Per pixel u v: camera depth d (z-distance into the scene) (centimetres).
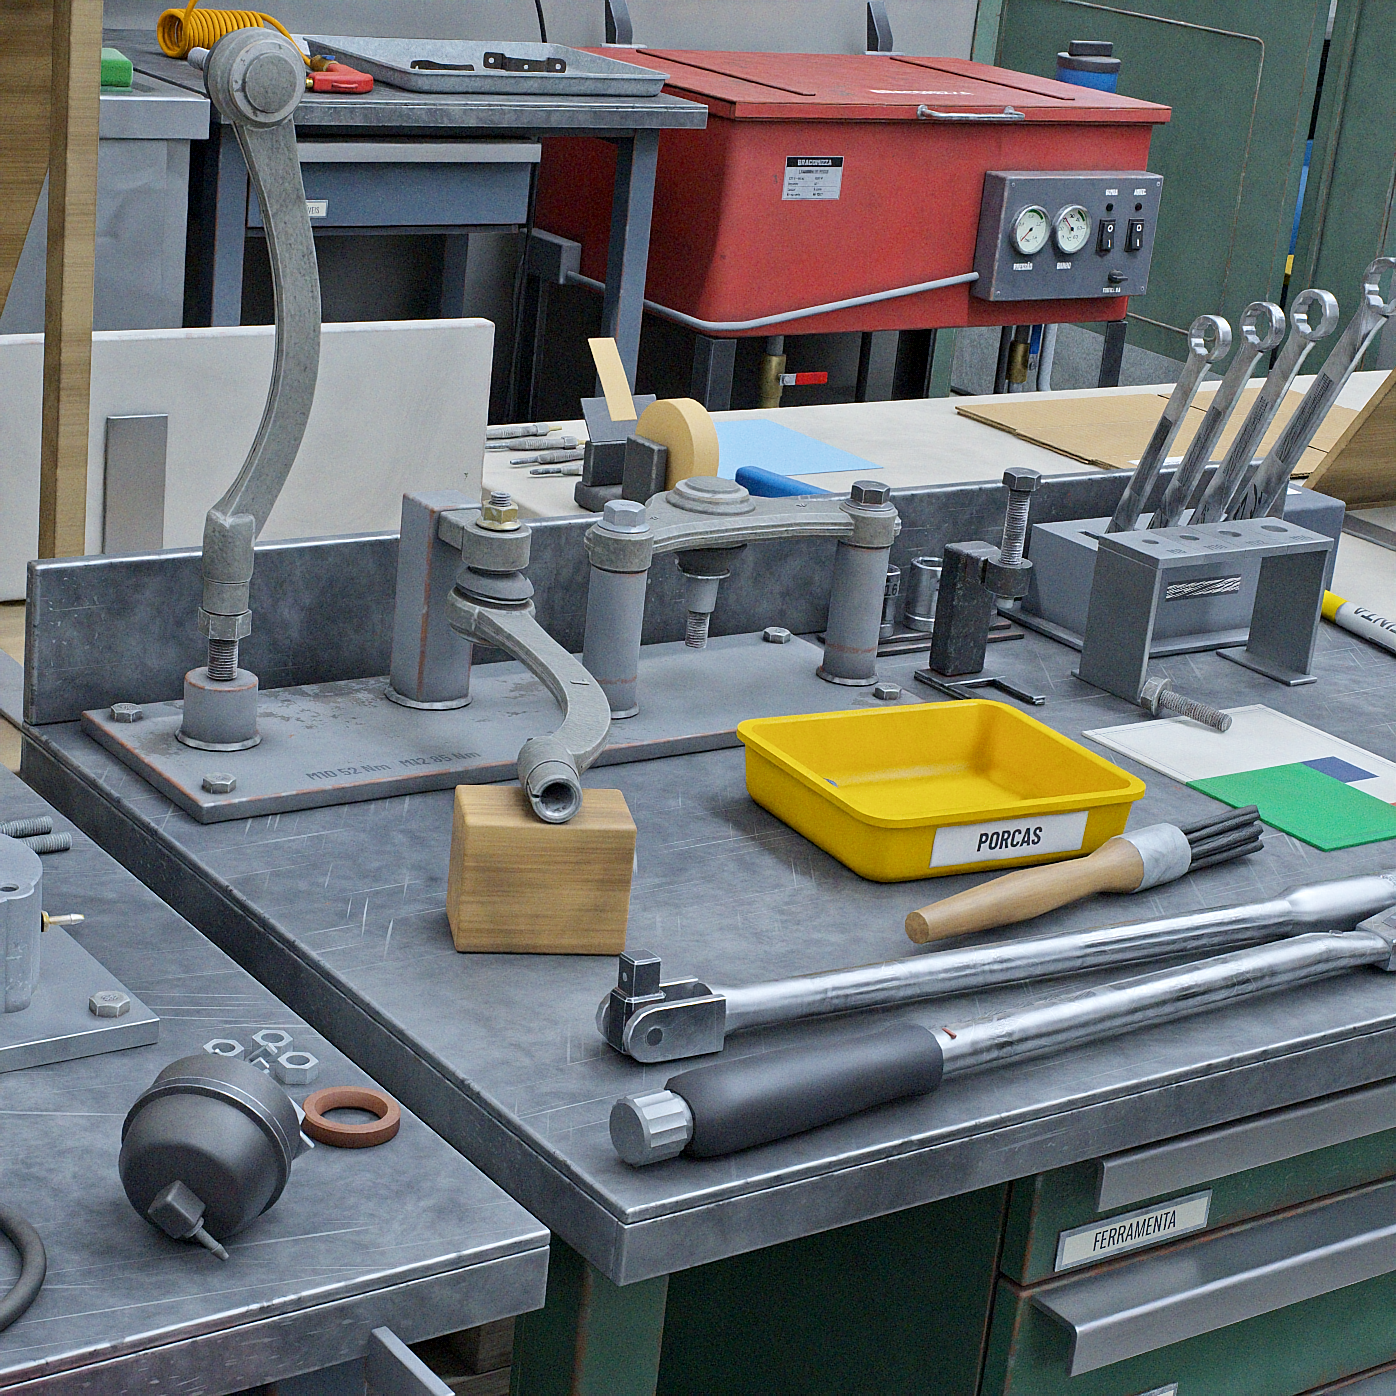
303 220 127.6
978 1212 122.7
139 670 138.2
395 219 357.7
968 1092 108.8
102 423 177.5
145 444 179.3
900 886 127.9
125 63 328.3
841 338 476.7
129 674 137.9
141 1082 102.7
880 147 395.2
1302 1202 131.6
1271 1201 129.3
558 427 243.9
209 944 114.5
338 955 114.8
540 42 424.8
